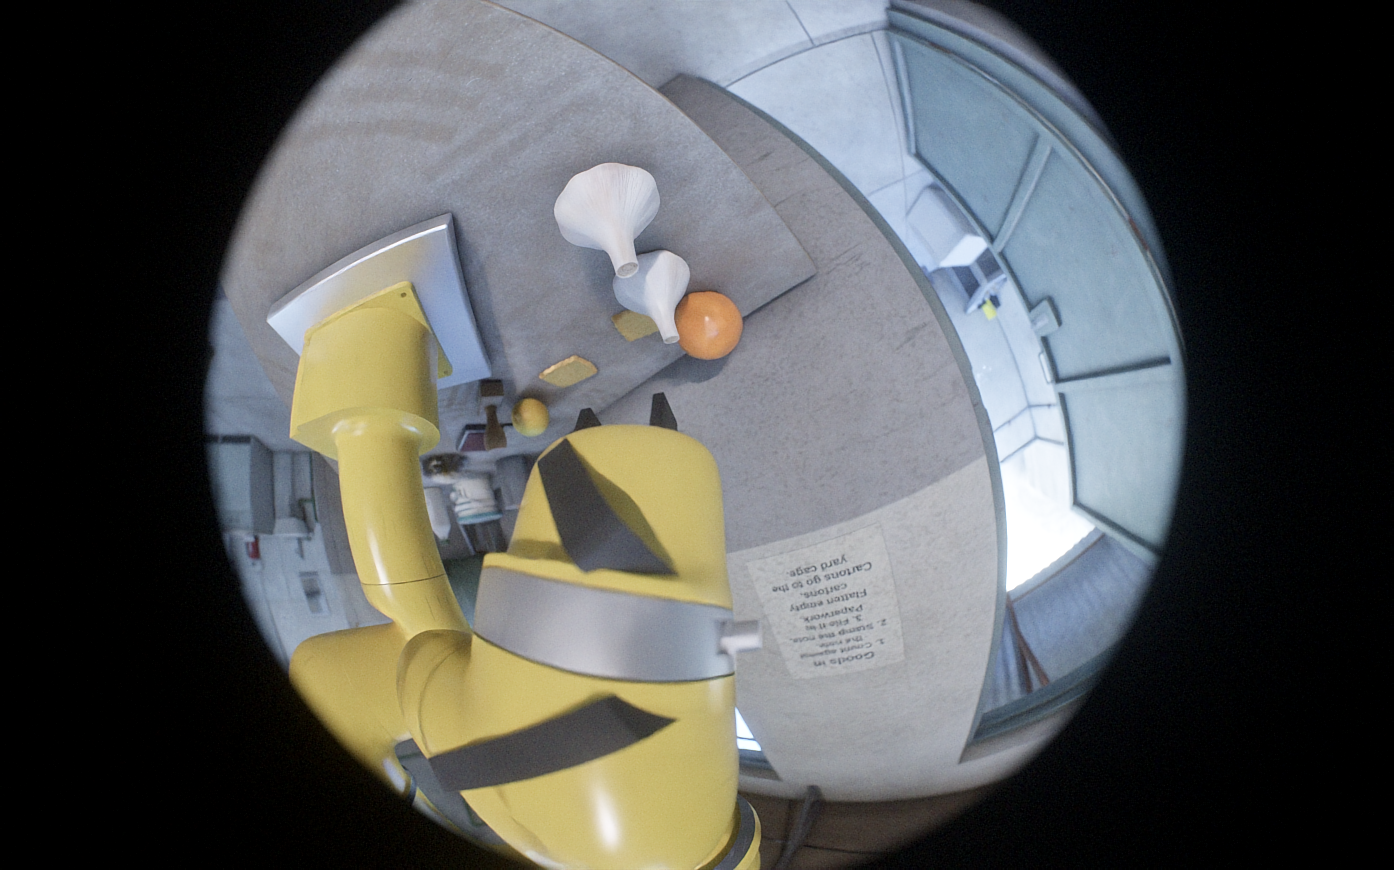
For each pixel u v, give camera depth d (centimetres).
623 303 23.1
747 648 5.8
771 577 38.5
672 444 9.4
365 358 9.5
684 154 14.5
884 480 31.1
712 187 17.9
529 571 5.1
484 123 6.9
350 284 7.6
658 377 50.4
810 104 67.8
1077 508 35.0
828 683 30.4
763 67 50.9
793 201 37.1
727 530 43.0
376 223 7.1
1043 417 144.9
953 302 239.0
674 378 48.6
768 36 36.3
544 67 5.6
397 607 7.0
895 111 63.5
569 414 50.7
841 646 30.8
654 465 8.6
